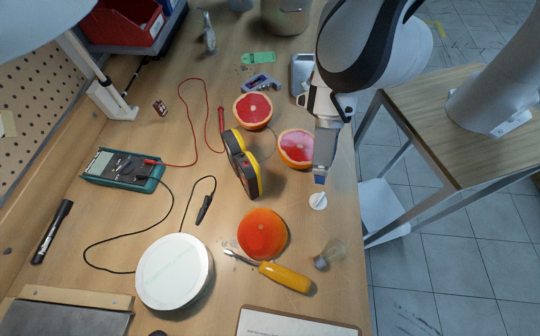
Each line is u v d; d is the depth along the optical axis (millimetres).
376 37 233
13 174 446
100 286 448
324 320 413
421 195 1510
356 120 1833
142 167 534
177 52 812
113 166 536
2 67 416
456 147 577
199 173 570
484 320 1169
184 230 500
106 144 617
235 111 597
